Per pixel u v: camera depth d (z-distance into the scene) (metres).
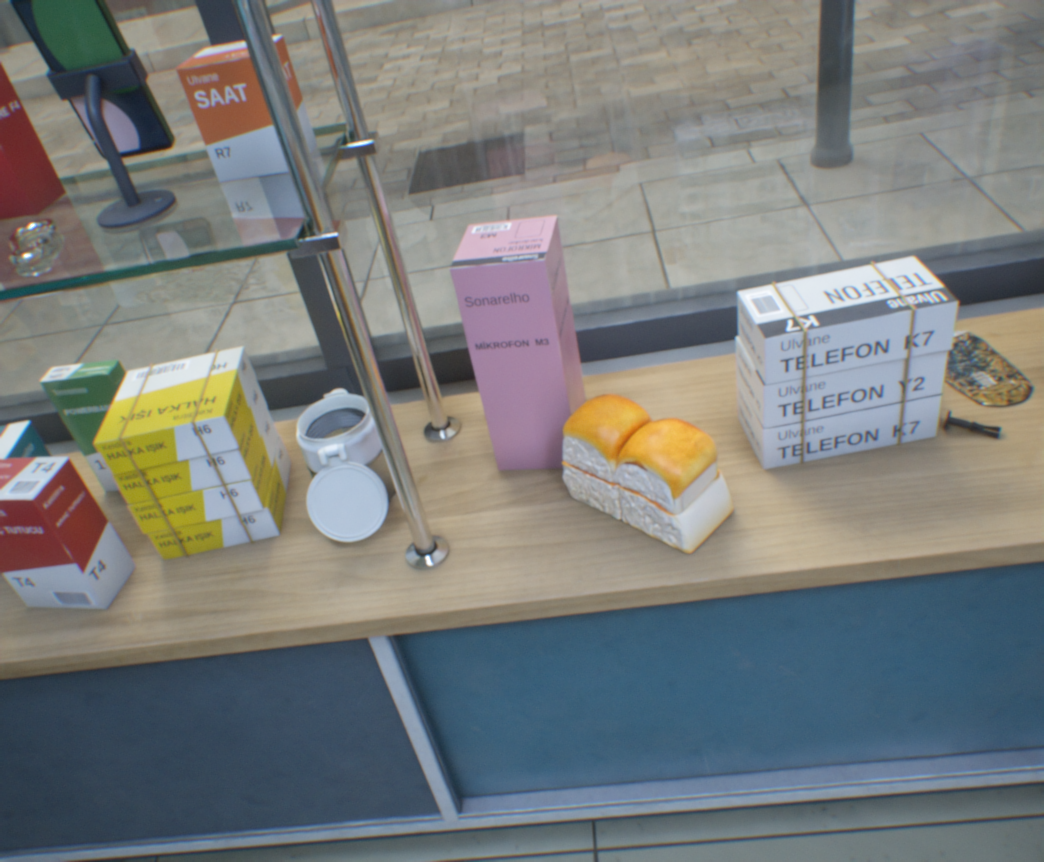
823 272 1.076
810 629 0.859
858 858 1.016
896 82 2.893
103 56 0.700
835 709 0.934
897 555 0.750
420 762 0.969
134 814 1.059
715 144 2.777
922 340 0.786
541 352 0.840
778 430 0.837
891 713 0.936
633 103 3.238
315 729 0.946
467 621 0.809
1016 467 0.803
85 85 0.704
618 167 2.788
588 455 0.831
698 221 2.378
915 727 0.950
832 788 0.985
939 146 2.453
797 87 3.037
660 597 0.784
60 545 0.837
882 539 0.767
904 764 0.983
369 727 0.942
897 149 2.490
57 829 1.085
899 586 0.820
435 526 0.893
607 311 1.103
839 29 2.273
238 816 1.057
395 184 3.053
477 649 0.888
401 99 3.875
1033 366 0.909
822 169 2.484
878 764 0.988
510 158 3.039
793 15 3.724
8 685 0.911
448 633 0.874
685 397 0.982
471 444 0.990
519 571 0.821
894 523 0.779
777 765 0.999
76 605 0.896
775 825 1.064
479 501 0.911
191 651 0.843
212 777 1.007
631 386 1.019
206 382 0.887
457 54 4.306
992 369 0.913
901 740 0.965
